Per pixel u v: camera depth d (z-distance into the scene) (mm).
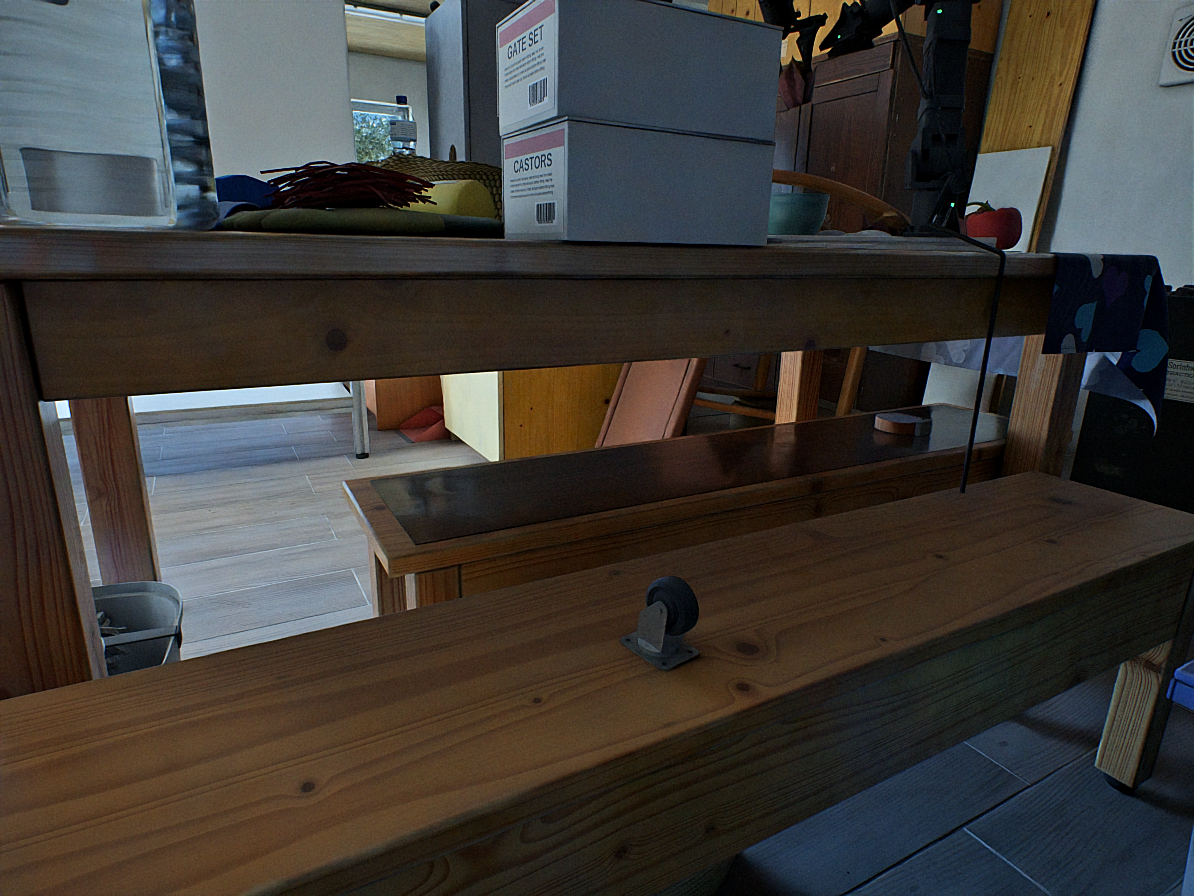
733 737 533
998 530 894
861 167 2860
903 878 879
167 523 1927
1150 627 885
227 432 2854
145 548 1126
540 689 552
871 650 617
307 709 523
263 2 2051
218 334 584
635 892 533
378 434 2872
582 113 635
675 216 709
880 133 2755
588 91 633
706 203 724
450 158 2356
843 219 2969
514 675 570
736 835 576
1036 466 1251
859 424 1429
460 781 456
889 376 3101
